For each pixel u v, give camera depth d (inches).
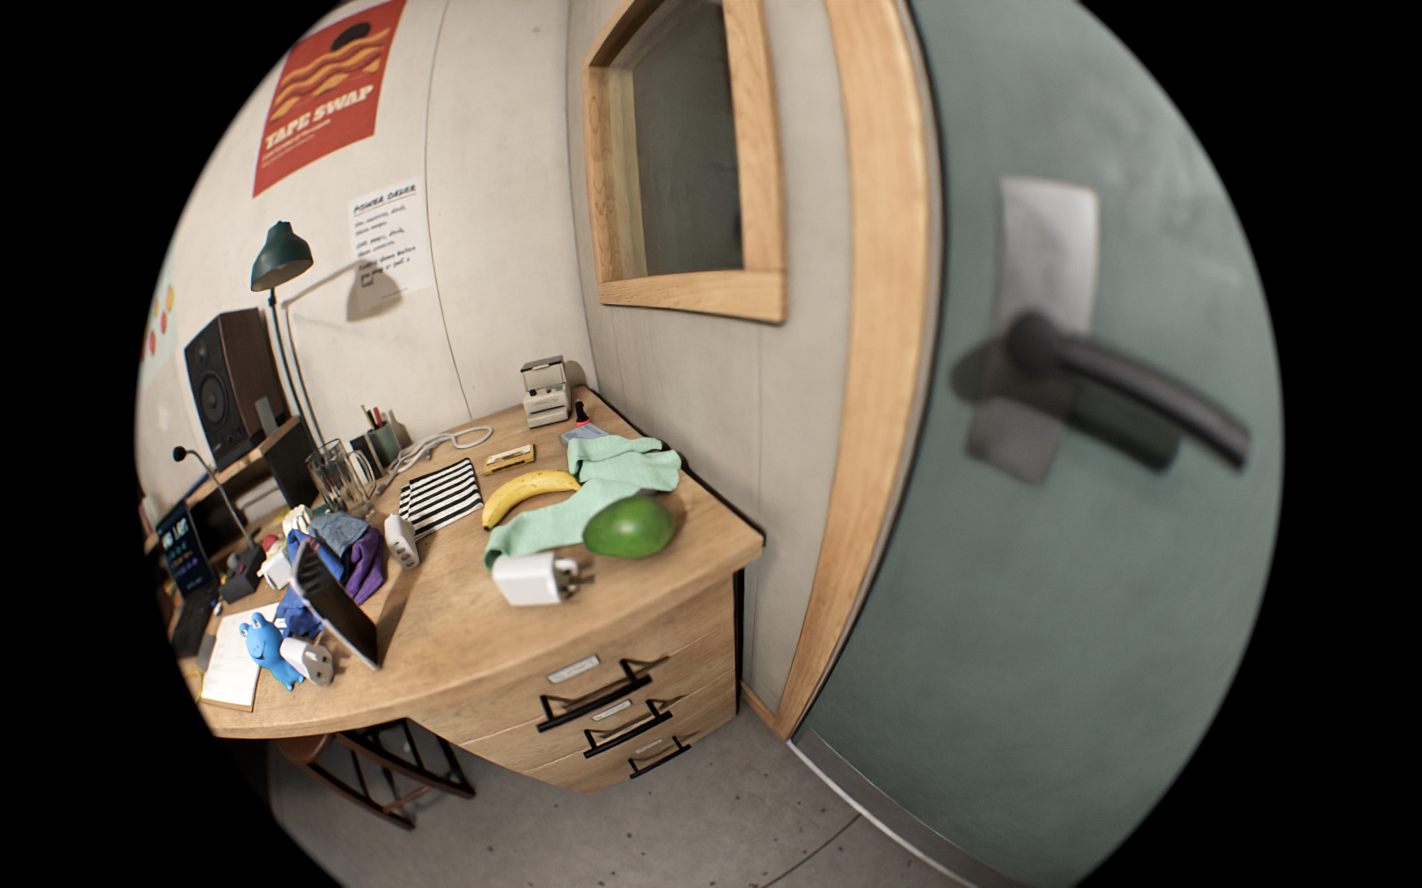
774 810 19.67
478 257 24.89
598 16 11.50
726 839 17.20
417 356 24.74
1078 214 2.97
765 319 11.92
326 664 5.98
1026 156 3.31
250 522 13.00
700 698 20.68
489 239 24.76
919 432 9.21
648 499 13.68
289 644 4.79
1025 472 6.07
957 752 8.85
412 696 7.08
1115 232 2.41
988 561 7.51
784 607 18.49
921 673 10.52
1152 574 2.80
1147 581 2.92
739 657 28.72
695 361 17.92
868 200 6.88
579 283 32.01
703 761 25.22
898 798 13.15
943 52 3.01
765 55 6.43
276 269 7.23
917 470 9.11
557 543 14.87
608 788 21.97
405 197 17.48
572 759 15.33
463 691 8.37
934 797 10.12
